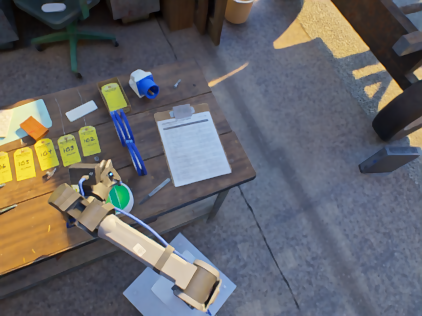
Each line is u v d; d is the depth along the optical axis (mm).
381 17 2079
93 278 1656
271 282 1768
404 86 2096
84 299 1606
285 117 2286
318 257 1866
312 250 1880
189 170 1093
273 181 2048
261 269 1792
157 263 596
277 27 2698
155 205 1026
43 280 1444
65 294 1605
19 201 974
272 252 1843
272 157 2125
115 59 2316
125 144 1108
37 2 1855
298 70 2508
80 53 2299
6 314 1530
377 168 2103
